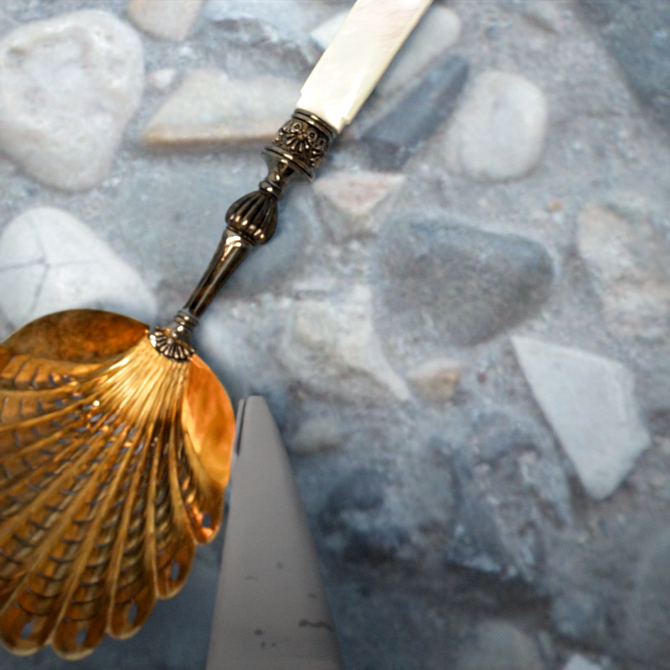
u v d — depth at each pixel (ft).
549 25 0.813
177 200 0.753
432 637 0.646
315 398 0.701
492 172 0.765
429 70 0.797
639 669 0.640
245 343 0.714
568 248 0.744
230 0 0.818
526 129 0.779
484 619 0.650
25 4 0.814
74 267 0.733
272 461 0.587
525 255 0.741
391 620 0.649
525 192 0.760
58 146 0.768
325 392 0.702
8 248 0.738
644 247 0.745
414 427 0.694
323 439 0.690
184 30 0.807
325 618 0.478
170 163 0.764
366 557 0.663
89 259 0.736
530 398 0.703
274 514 0.543
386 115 0.782
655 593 0.657
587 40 0.809
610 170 0.767
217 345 0.713
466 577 0.659
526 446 0.691
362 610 0.651
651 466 0.687
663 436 0.694
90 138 0.771
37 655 0.639
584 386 0.706
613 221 0.752
